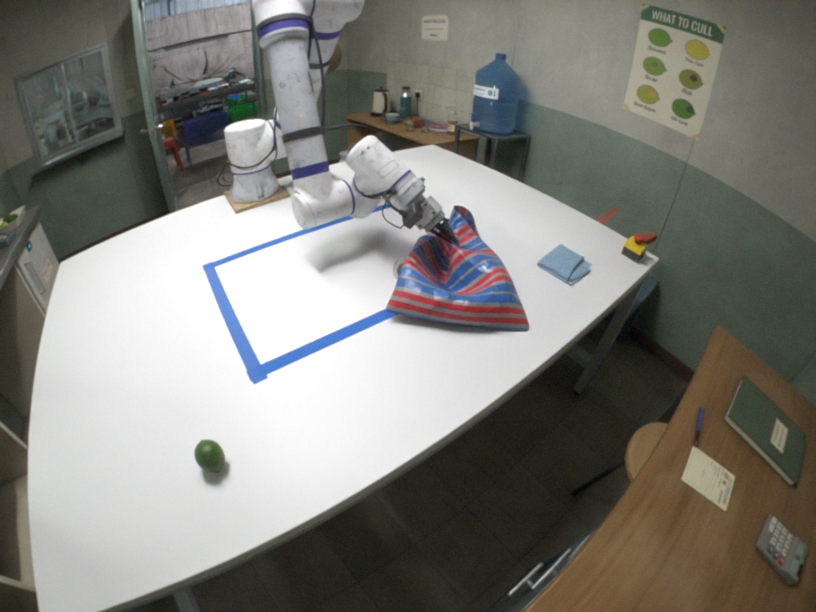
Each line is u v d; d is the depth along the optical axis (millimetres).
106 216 2415
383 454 571
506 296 788
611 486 1245
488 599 939
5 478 616
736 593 337
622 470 1297
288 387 662
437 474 1321
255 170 1177
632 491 551
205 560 396
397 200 841
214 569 397
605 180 1698
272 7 611
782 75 705
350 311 831
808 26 507
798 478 479
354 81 3136
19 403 1147
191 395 624
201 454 486
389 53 2582
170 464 508
